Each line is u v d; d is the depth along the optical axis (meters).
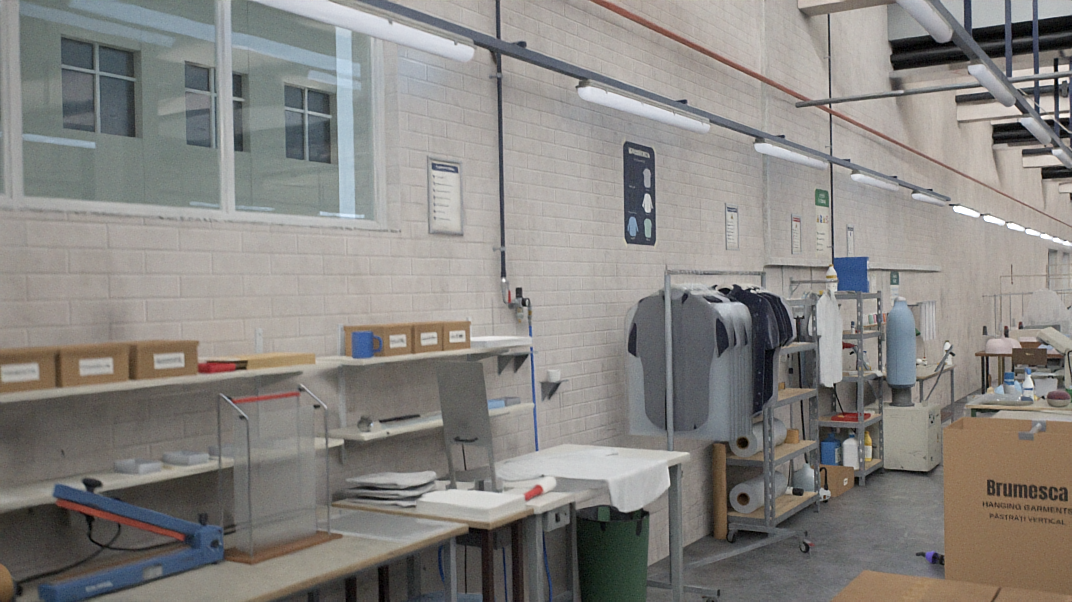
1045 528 4.375
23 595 2.607
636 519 5.296
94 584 2.562
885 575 3.189
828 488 8.050
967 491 4.540
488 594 3.389
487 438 3.754
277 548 3.004
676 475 4.655
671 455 4.625
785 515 6.872
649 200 6.178
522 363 4.906
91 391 2.738
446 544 3.301
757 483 6.955
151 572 2.703
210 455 3.247
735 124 6.906
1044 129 9.482
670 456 4.598
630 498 4.160
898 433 8.990
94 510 2.599
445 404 3.827
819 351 8.024
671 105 6.044
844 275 8.990
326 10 3.589
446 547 3.302
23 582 2.724
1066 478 4.327
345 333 3.840
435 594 3.705
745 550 6.005
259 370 3.239
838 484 8.058
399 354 3.839
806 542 6.309
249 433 2.898
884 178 10.310
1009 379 7.014
